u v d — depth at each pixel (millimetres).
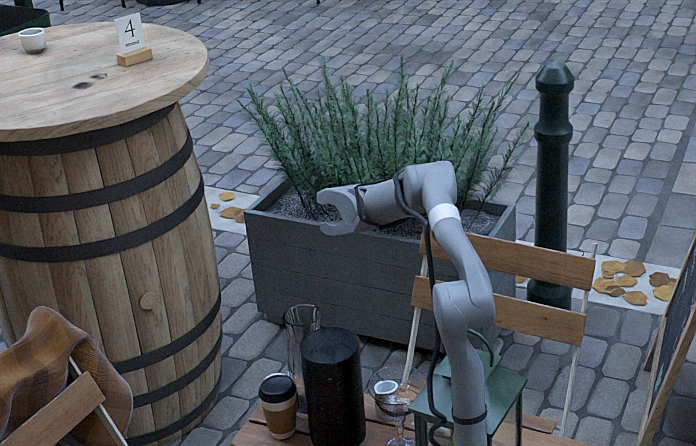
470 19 5987
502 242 2149
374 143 2925
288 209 3182
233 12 6239
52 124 2164
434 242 2211
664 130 4493
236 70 5354
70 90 2336
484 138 2895
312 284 3118
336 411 1651
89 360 1978
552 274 2104
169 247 2514
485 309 1271
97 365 1992
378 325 3091
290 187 3313
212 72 5335
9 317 2525
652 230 3732
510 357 3072
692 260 2678
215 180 4206
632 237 3687
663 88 4927
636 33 5653
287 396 1688
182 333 2634
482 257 2166
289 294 3176
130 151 2372
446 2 6277
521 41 5595
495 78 5120
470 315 1269
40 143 2277
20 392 1843
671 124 4550
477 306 1268
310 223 3008
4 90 2348
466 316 1269
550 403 2887
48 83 2380
